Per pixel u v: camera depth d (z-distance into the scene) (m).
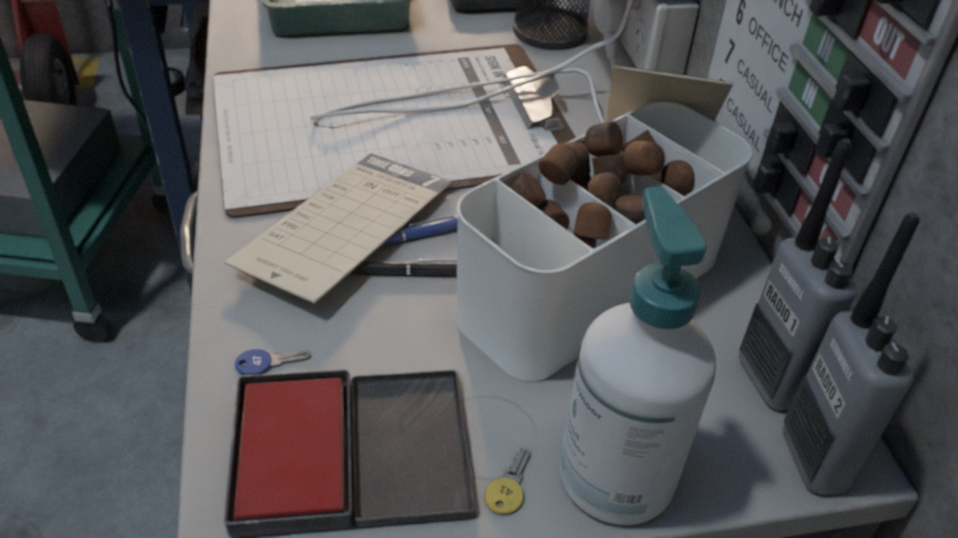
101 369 1.769
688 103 0.672
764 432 0.580
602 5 0.855
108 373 1.763
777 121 0.652
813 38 0.601
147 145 1.963
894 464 0.565
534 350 0.581
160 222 2.104
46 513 1.531
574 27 0.926
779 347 0.565
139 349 1.812
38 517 1.525
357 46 0.926
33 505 1.541
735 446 0.571
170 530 1.517
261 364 0.600
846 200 0.582
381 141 0.796
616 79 0.652
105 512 1.537
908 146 0.531
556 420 0.580
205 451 0.551
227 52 0.906
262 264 0.652
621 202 0.580
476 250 0.565
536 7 0.985
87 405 1.703
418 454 0.553
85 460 1.613
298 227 0.689
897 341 0.560
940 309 0.517
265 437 0.544
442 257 0.691
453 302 0.656
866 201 0.561
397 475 0.541
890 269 0.468
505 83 0.872
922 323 0.534
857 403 0.485
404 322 0.639
